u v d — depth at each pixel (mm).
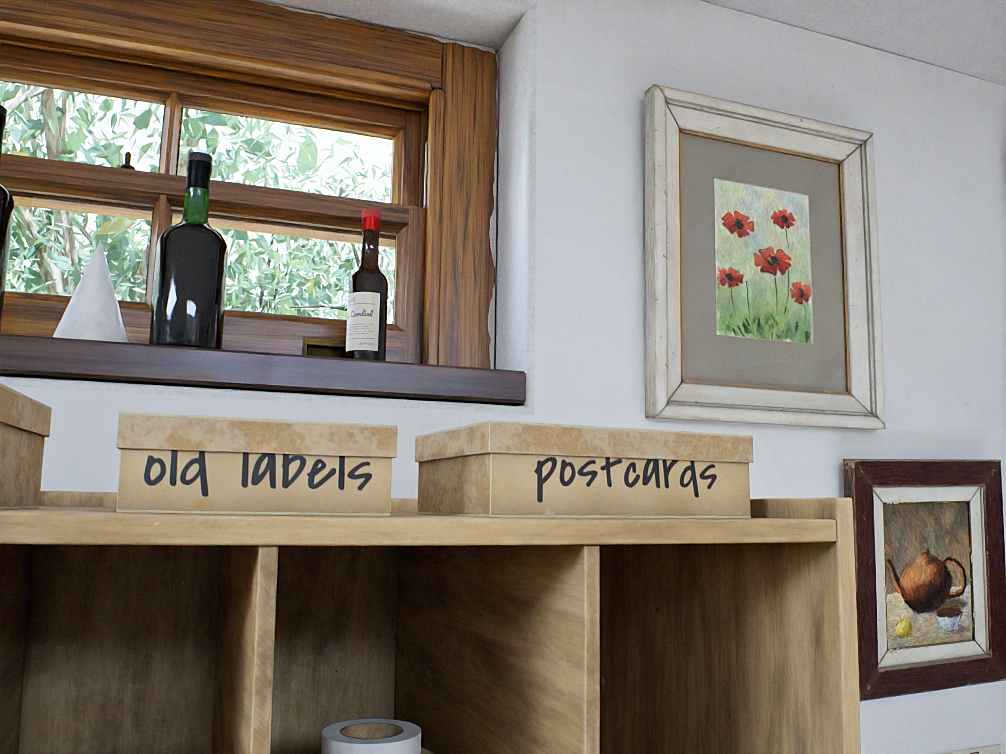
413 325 1368
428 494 777
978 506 1512
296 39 1341
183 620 1022
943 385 1558
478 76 1447
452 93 1425
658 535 623
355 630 1094
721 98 1466
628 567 999
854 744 659
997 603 1494
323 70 1345
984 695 1492
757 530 654
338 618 1088
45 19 1204
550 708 642
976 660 1464
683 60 1448
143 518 502
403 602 1082
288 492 619
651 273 1330
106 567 1000
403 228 1393
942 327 1578
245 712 558
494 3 1340
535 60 1341
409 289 1375
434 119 1403
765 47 1519
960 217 1638
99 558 999
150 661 1003
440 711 904
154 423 590
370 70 1376
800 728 704
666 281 1326
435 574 954
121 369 1056
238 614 676
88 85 1300
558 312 1292
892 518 1443
